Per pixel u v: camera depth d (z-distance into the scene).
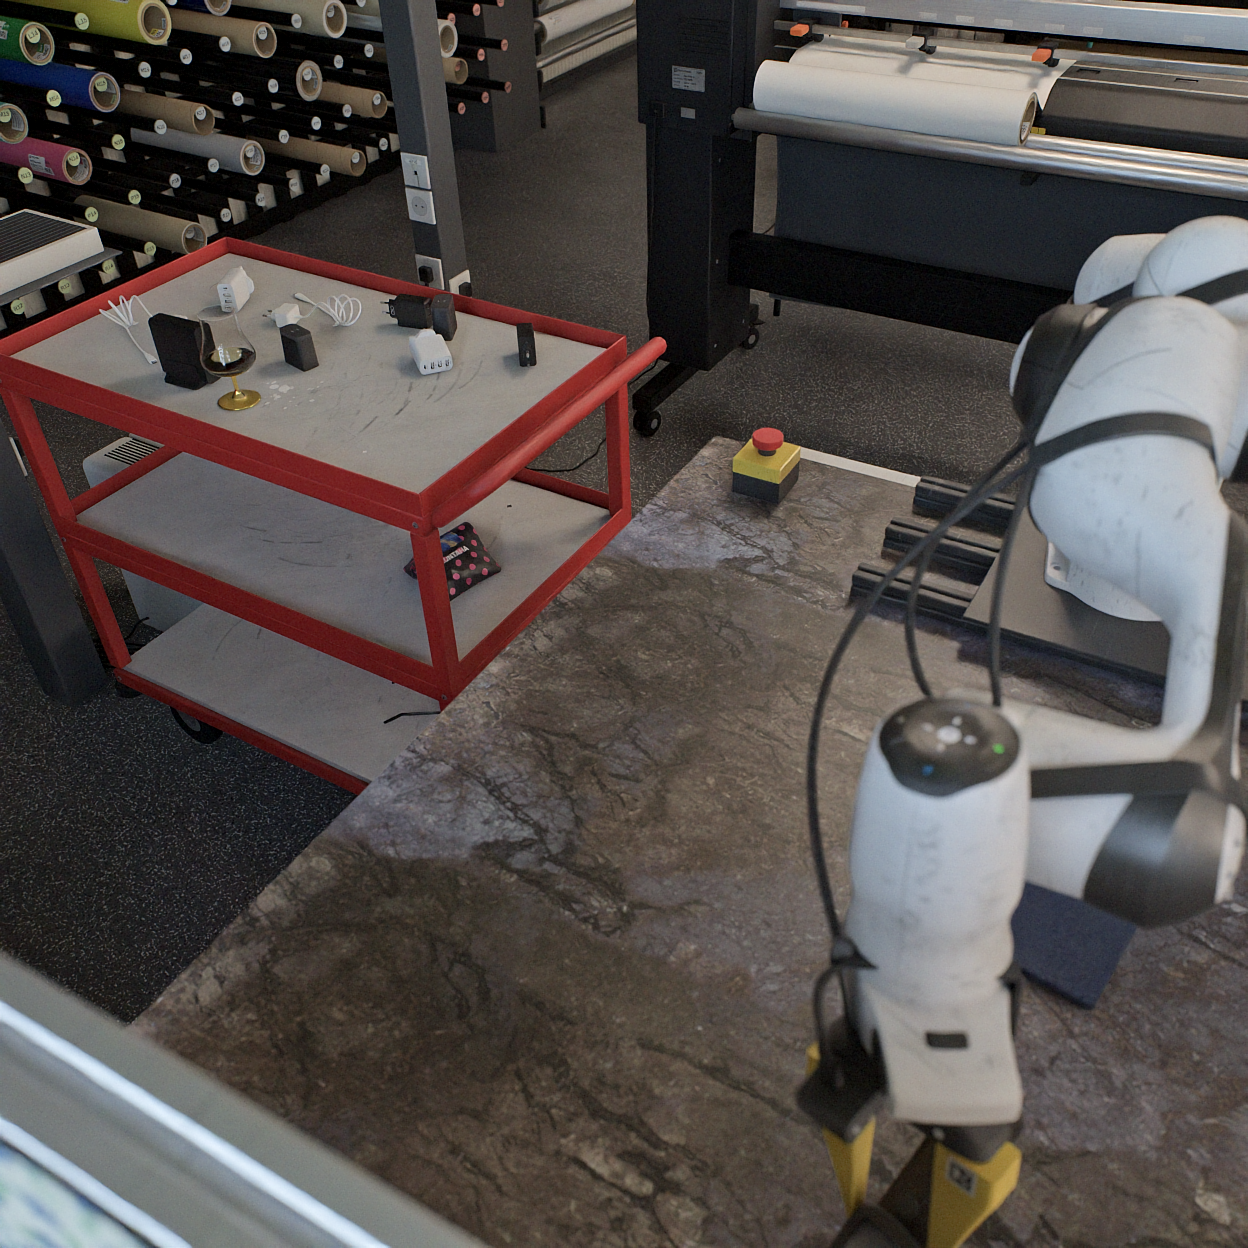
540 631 1.394
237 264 2.286
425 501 1.621
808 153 3.269
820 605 1.416
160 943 2.155
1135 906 0.620
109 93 3.432
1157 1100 0.934
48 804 2.424
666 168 3.183
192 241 3.835
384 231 4.748
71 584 2.996
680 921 1.073
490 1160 0.910
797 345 3.892
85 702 2.657
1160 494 0.716
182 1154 0.350
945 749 0.588
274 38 3.823
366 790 1.207
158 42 3.384
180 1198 0.331
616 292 4.249
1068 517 0.753
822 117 2.709
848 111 2.660
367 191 5.098
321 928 1.079
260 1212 0.336
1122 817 0.614
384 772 1.226
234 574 2.061
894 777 0.586
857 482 1.619
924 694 0.698
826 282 3.247
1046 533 0.789
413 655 1.882
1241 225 0.904
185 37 3.729
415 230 3.234
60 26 3.506
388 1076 0.966
